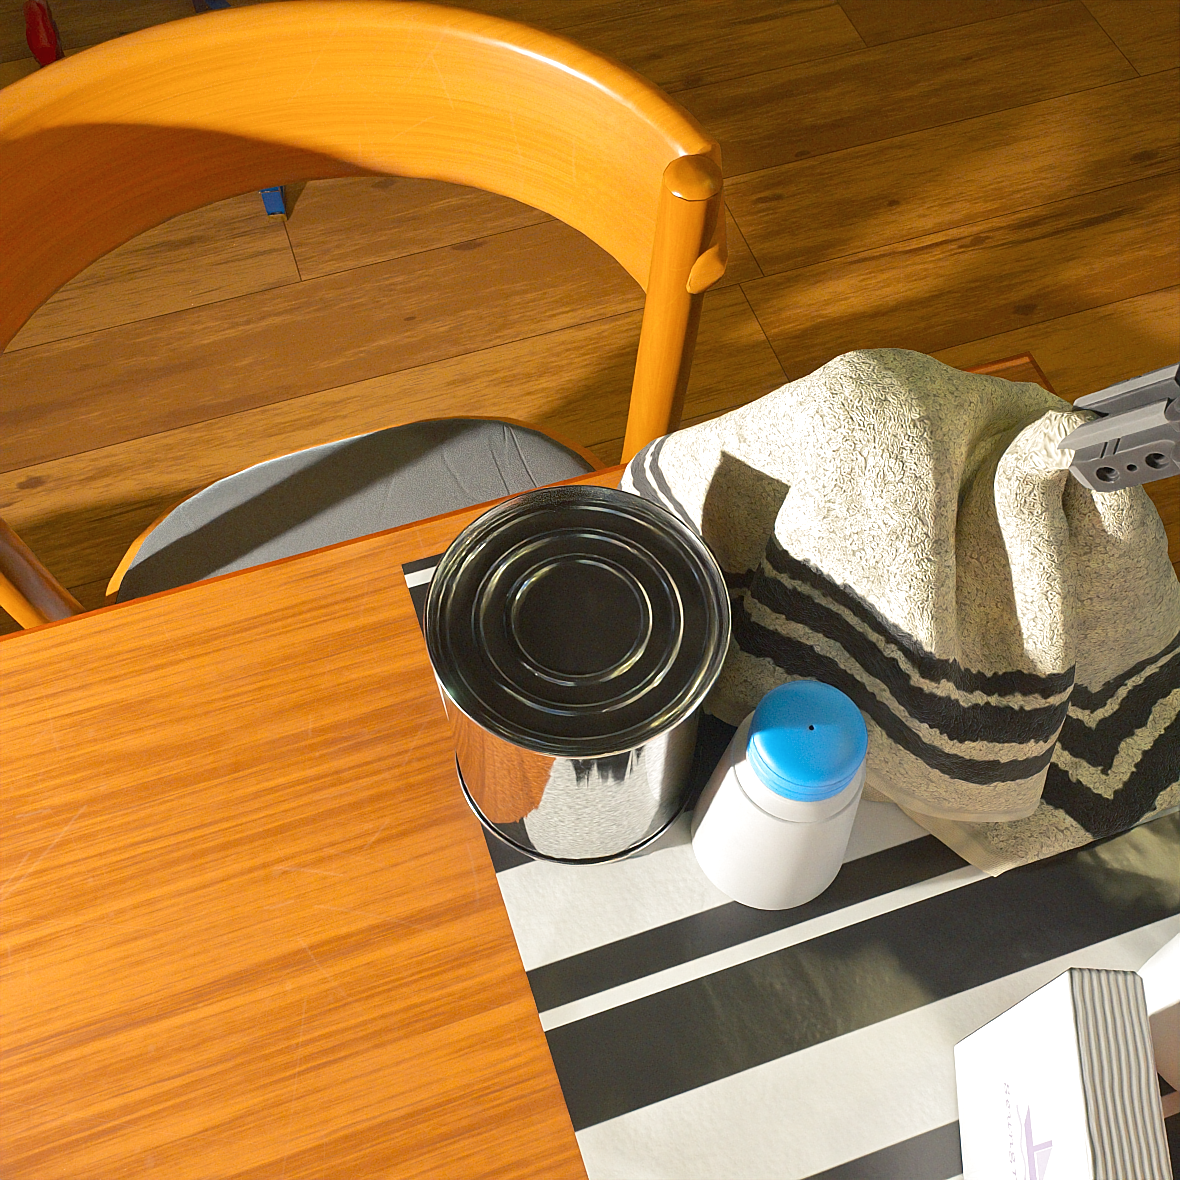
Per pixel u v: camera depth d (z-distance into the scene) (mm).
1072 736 500
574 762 408
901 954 487
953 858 506
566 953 487
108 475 1482
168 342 1578
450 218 1681
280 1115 460
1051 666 427
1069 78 1816
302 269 1637
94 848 508
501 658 420
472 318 1599
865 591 428
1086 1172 338
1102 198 1702
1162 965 444
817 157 1738
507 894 498
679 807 509
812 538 430
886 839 509
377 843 509
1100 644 454
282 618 558
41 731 532
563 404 1534
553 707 411
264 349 1574
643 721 409
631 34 1859
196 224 1675
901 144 1751
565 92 688
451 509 919
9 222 680
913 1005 478
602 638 424
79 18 1872
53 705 538
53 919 494
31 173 676
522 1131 458
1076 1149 345
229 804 517
